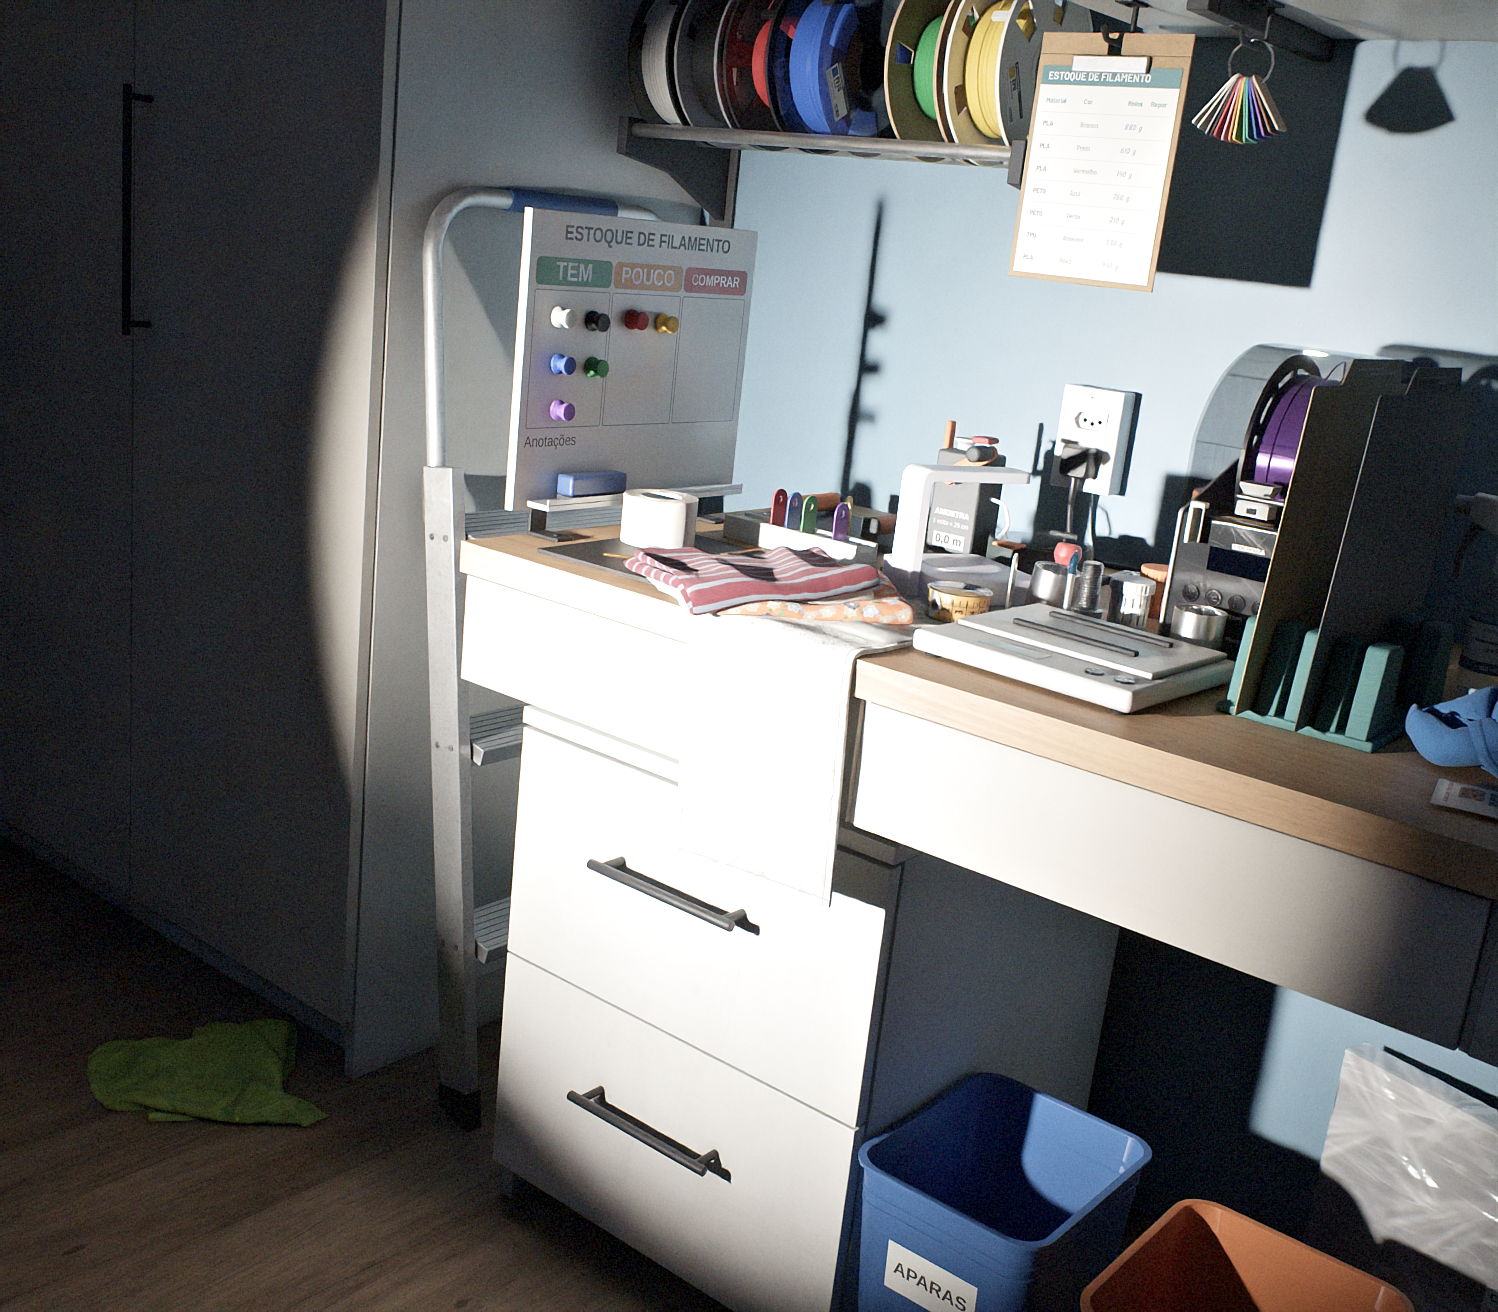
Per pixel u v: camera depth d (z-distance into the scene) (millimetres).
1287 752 1199
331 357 1874
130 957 2340
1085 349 1865
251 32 1884
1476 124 1571
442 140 1829
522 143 1921
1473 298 1594
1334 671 1237
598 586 1510
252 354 1970
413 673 1994
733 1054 1586
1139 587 1517
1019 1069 1761
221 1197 1816
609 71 2000
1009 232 1906
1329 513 1287
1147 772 1179
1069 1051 1861
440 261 1830
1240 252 1735
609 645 1521
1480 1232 1605
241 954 2174
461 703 1899
